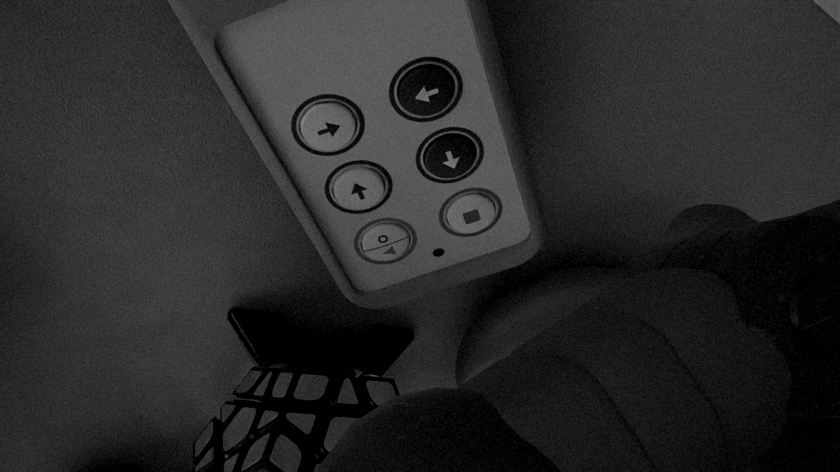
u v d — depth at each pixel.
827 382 0.061
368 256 0.208
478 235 0.208
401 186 0.193
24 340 0.254
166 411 0.291
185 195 0.221
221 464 0.226
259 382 0.240
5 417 0.281
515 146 0.187
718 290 0.060
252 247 0.239
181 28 0.186
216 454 0.228
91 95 0.195
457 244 0.210
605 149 0.231
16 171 0.208
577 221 0.250
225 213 0.228
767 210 0.259
